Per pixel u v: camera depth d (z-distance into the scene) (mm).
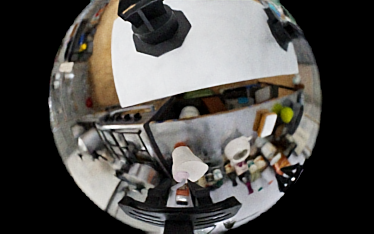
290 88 419
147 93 274
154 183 280
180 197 294
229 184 316
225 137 340
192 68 246
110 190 196
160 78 259
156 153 370
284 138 300
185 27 204
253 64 223
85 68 936
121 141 378
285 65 191
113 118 439
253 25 173
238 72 237
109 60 1126
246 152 295
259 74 229
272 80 1024
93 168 326
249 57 218
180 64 245
